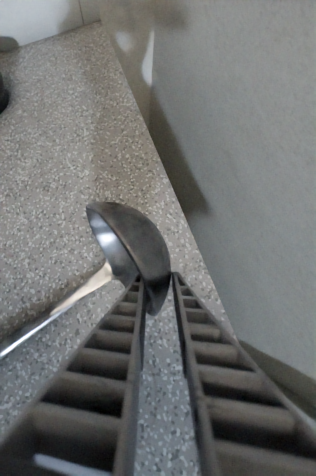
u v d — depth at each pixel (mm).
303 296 243
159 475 162
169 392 179
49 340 207
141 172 261
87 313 211
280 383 346
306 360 269
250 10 206
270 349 347
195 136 393
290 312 273
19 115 329
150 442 169
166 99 481
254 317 369
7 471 55
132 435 68
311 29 159
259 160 251
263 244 288
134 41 450
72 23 387
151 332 197
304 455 61
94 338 101
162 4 374
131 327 111
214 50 273
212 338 102
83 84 334
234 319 457
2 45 391
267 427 65
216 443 59
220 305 197
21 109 333
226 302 474
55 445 68
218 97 293
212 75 292
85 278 224
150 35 447
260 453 56
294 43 174
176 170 553
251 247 318
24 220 260
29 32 383
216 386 79
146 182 255
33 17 365
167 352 190
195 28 300
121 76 329
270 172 239
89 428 65
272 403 72
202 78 318
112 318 113
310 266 222
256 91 226
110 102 312
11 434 63
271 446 65
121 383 77
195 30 301
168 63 418
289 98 192
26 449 67
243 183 293
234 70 249
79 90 331
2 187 283
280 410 66
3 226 261
